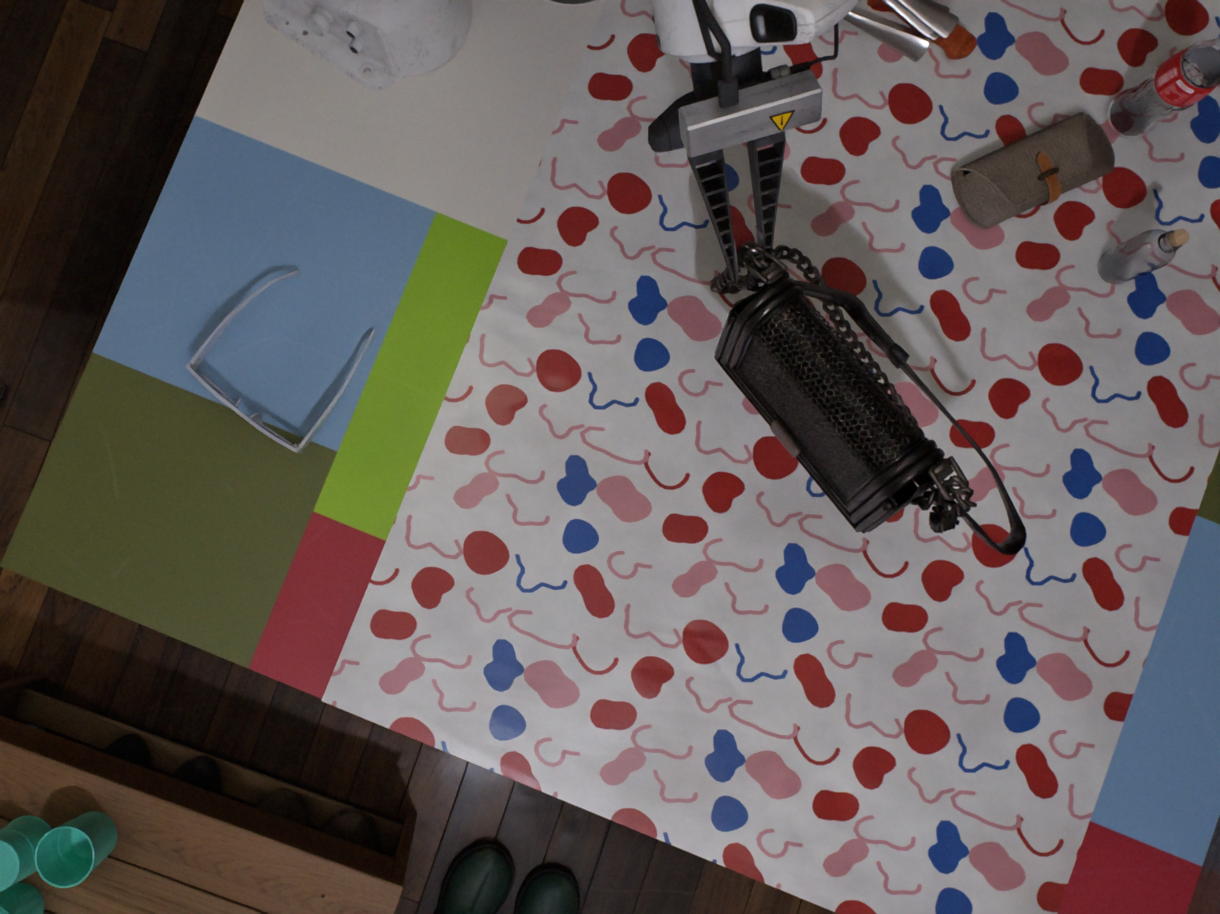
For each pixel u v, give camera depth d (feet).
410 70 3.457
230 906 4.385
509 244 3.450
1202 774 3.341
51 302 6.061
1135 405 3.424
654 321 3.434
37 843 4.248
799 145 3.480
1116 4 3.522
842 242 3.457
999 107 3.494
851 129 3.485
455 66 3.496
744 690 3.349
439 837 5.854
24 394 6.022
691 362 3.425
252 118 3.479
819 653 3.359
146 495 3.385
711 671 3.353
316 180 3.465
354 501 3.388
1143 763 3.342
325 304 3.434
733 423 3.411
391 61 3.371
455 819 5.861
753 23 2.072
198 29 6.185
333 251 3.448
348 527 3.382
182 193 3.459
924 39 3.509
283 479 3.392
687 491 3.394
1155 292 3.451
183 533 3.377
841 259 3.453
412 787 5.872
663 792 3.324
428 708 3.339
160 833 4.404
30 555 3.369
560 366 3.422
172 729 5.888
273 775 5.873
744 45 2.115
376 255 3.447
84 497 3.384
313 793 5.636
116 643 5.921
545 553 3.377
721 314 3.437
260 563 3.372
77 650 5.922
